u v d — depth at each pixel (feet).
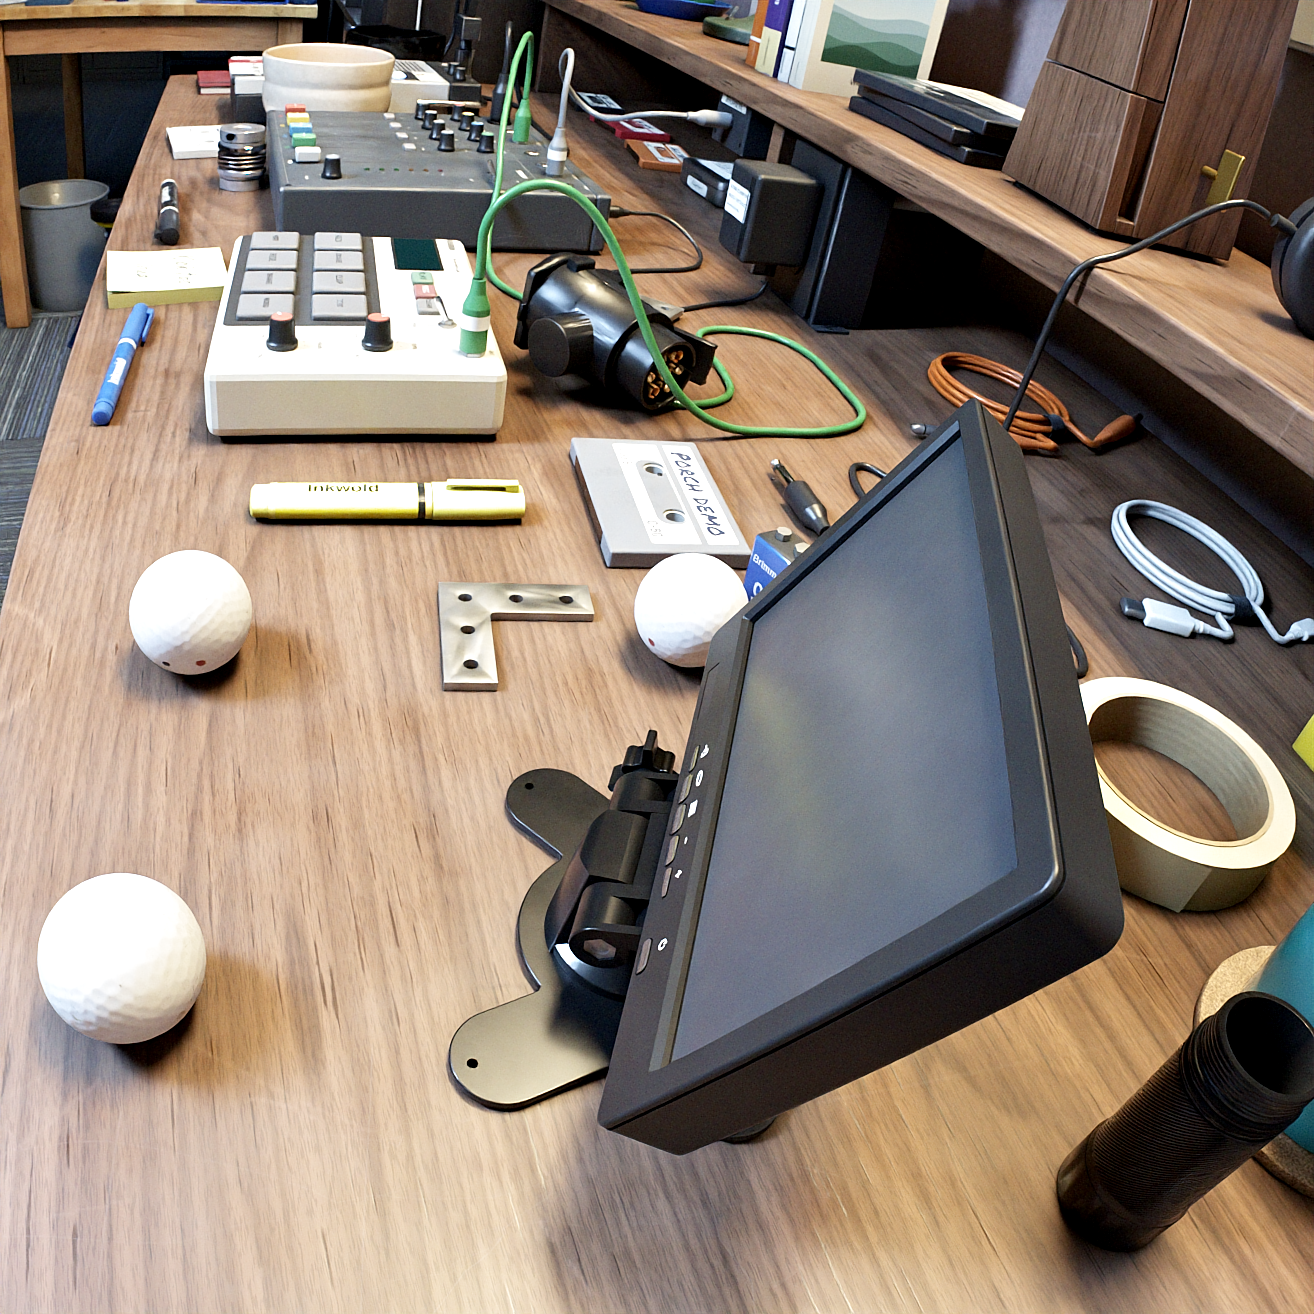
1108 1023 0.989
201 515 1.399
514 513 1.491
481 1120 0.816
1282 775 1.362
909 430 2.015
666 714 1.246
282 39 6.430
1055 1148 0.870
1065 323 2.596
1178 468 2.163
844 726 0.752
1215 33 1.514
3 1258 0.636
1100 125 1.631
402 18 4.182
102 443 1.504
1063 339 2.611
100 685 1.114
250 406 1.522
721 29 3.064
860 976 0.535
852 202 2.196
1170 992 1.031
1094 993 1.017
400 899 0.975
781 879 0.692
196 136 2.900
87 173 10.266
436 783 1.098
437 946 0.942
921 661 0.714
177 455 1.510
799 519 1.638
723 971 0.679
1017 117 2.084
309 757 1.093
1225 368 1.279
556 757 1.160
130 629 1.194
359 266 1.840
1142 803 1.265
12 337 6.909
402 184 2.266
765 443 1.851
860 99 2.245
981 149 1.991
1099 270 1.480
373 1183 0.755
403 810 1.061
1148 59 1.520
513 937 0.965
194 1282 0.662
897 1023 0.536
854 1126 0.865
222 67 15.872
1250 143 1.642
